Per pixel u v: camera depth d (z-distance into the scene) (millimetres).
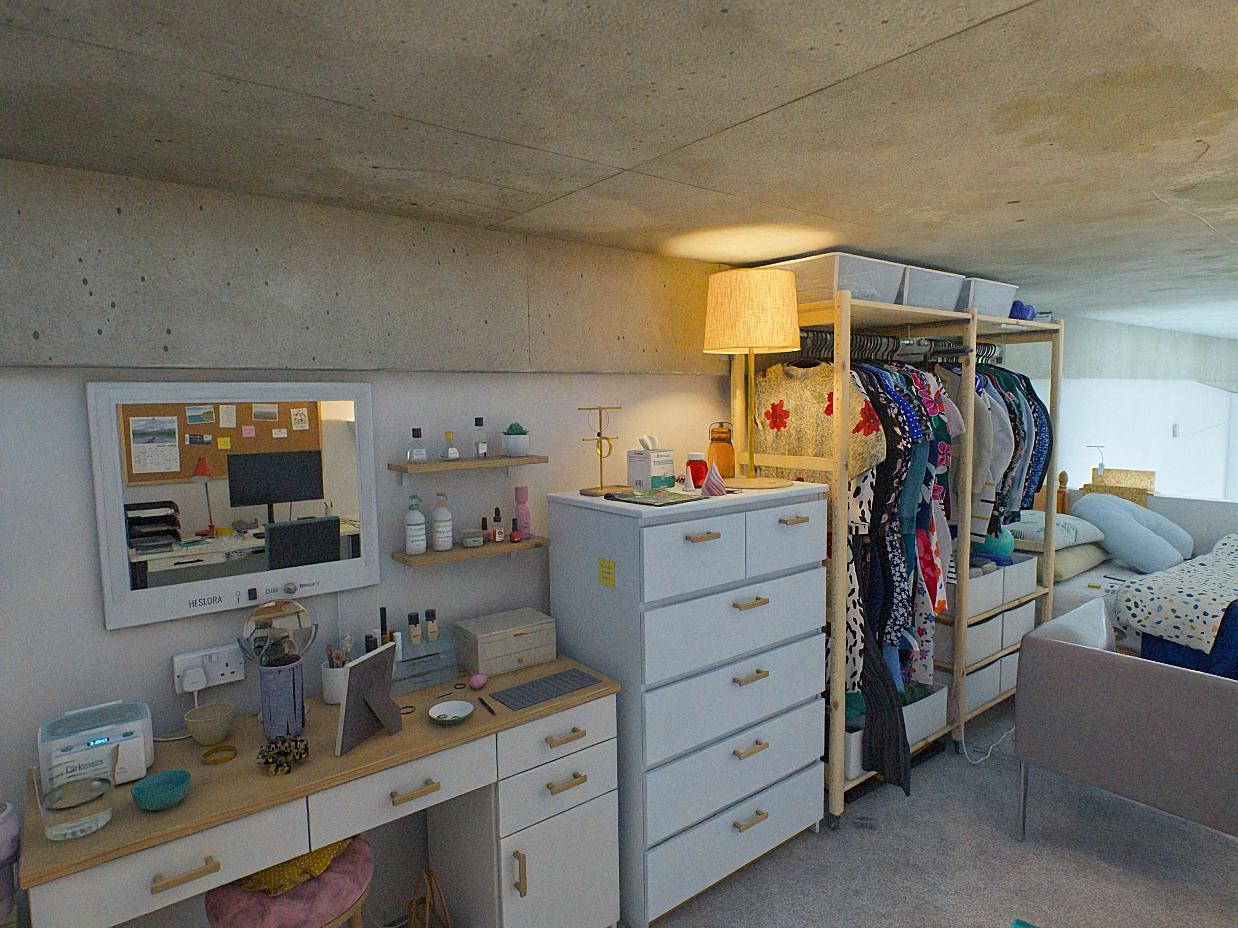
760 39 1005
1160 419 6143
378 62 1057
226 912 1522
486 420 2214
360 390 1937
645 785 1992
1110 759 2212
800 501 2362
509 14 931
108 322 1561
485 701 1868
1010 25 977
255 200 1722
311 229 1803
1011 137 1406
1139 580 3331
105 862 1272
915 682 2902
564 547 2227
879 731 2541
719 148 1443
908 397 2597
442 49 1021
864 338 2805
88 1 886
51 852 1262
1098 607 2729
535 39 996
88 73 1078
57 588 1592
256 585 1811
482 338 2111
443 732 1697
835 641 2456
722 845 2197
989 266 2832
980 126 1345
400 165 1518
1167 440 6296
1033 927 1574
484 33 978
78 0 884
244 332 1725
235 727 1739
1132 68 1113
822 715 2474
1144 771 2145
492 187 1685
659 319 2526
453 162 1504
